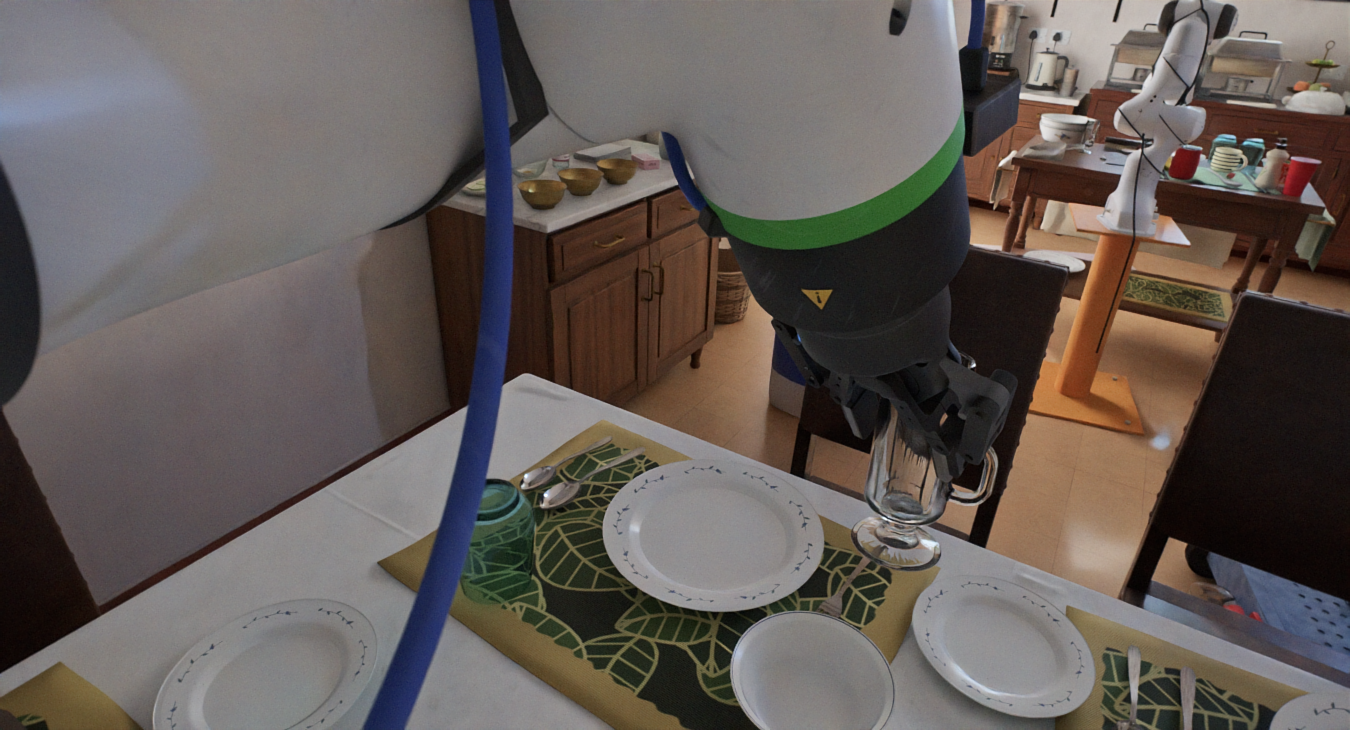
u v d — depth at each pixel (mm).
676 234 2350
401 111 185
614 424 1092
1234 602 1633
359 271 1897
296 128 157
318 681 682
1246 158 2847
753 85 212
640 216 2136
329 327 1866
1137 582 1297
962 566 871
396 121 184
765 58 205
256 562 814
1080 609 821
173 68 132
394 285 2005
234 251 160
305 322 1804
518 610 772
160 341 1529
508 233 155
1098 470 2392
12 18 110
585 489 955
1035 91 4566
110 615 741
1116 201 2461
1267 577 1732
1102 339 2668
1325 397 1066
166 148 132
